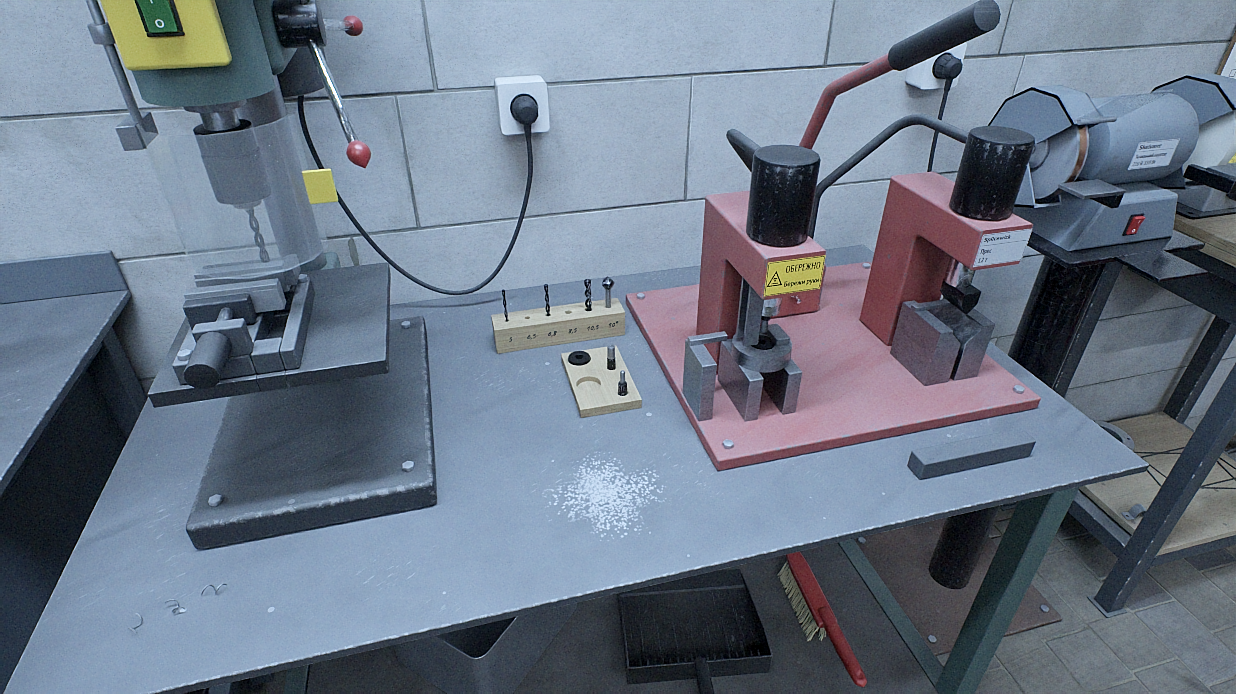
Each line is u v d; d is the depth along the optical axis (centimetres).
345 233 103.4
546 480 77.9
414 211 104.4
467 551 69.6
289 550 69.7
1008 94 120.6
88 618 63.2
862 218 126.8
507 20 93.6
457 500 75.4
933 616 153.1
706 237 86.7
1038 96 99.5
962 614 153.5
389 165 99.8
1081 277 114.0
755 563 137.1
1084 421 86.5
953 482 77.6
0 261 92.5
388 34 90.7
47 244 93.6
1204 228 120.6
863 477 78.3
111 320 92.5
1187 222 122.8
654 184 112.3
